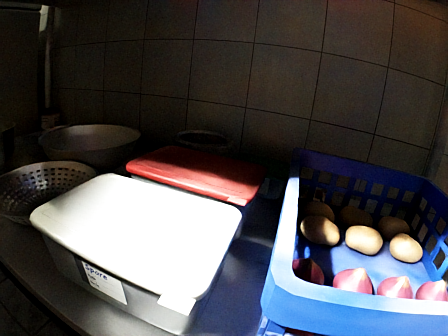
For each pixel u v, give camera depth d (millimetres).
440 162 505
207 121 782
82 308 250
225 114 754
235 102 732
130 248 239
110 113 910
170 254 241
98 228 260
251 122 734
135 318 257
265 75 676
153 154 526
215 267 234
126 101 866
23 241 329
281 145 725
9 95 801
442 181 568
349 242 411
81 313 243
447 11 411
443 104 474
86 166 499
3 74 740
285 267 178
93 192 336
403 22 485
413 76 524
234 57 688
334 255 408
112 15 774
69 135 731
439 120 527
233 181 437
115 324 242
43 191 463
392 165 621
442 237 334
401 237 390
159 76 789
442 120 478
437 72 490
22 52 797
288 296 155
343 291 154
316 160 529
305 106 665
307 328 158
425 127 551
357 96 604
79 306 252
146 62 788
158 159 498
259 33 641
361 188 675
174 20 708
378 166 487
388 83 560
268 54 653
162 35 738
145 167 453
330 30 572
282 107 688
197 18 683
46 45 846
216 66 715
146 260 227
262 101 703
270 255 407
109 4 764
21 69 822
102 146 791
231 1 633
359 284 280
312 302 149
